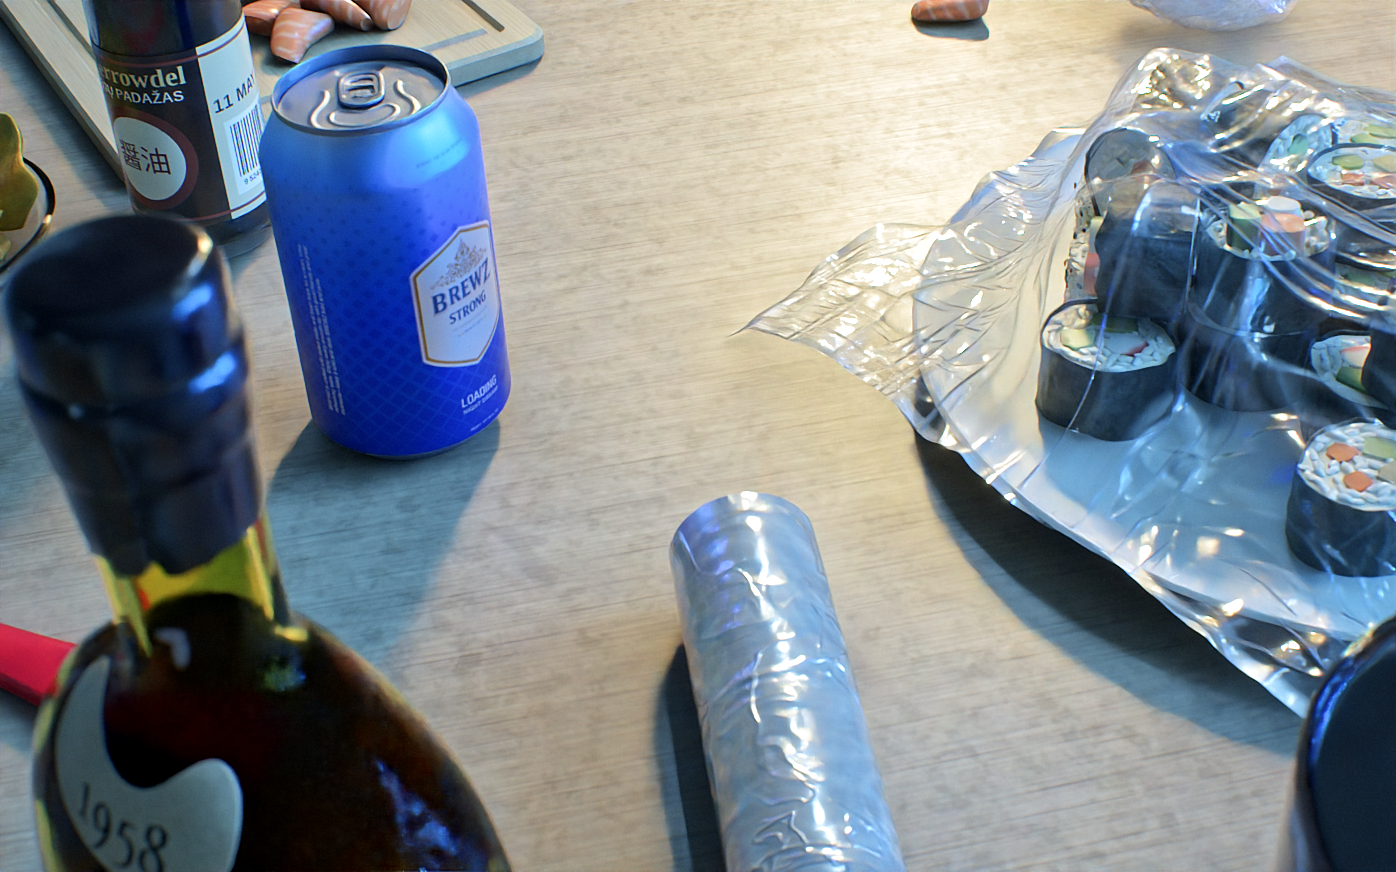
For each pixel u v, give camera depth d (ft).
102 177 2.565
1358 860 0.994
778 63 2.724
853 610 1.861
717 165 2.514
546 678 1.807
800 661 1.622
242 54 2.280
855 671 1.797
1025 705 1.754
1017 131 2.550
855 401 2.114
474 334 1.991
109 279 0.893
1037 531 1.937
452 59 2.694
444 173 1.866
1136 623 1.829
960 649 1.813
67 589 1.931
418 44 2.734
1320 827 1.012
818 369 2.162
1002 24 2.788
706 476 2.026
